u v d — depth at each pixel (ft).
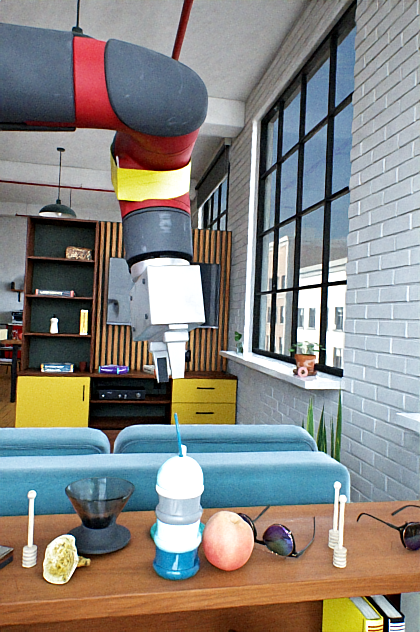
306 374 8.810
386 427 7.081
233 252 16.760
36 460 3.420
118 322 15.525
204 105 1.572
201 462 3.535
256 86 14.798
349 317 8.326
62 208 20.799
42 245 15.393
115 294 15.508
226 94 15.553
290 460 3.679
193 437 3.826
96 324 15.719
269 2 10.957
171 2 11.100
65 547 2.380
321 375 9.196
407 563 2.611
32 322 15.323
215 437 3.858
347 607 2.788
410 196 6.739
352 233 8.368
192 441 3.827
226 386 15.096
